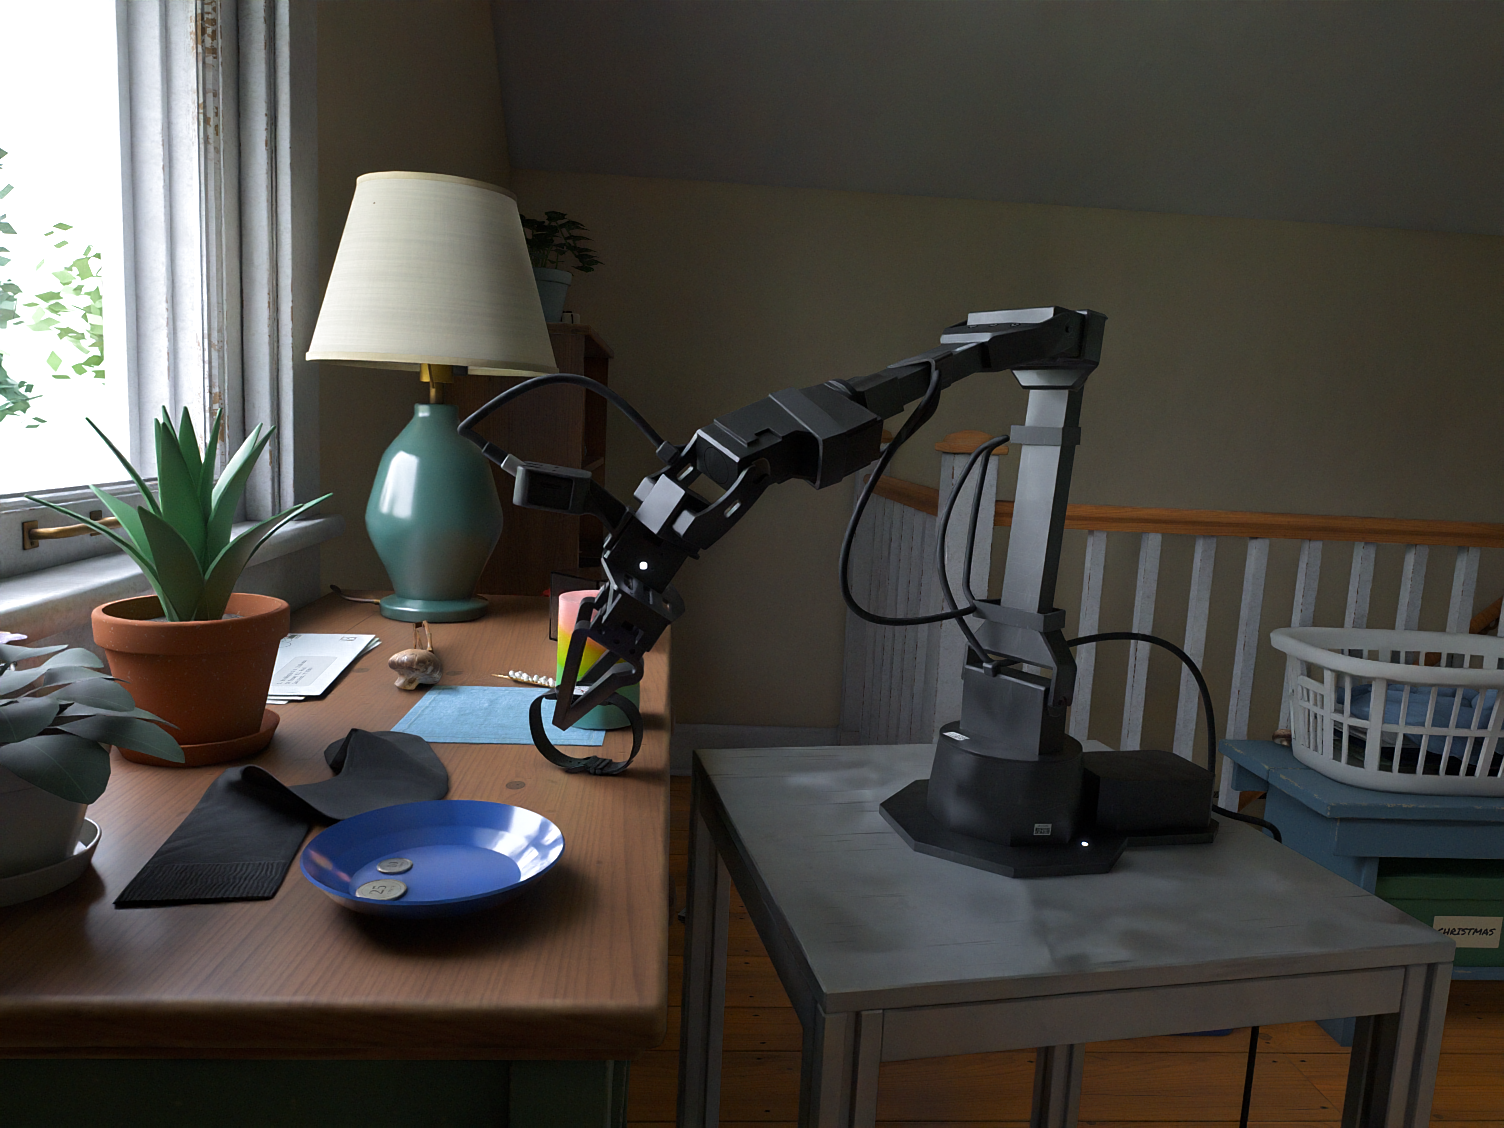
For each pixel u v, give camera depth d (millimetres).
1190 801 922
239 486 711
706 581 3044
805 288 2946
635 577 696
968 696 934
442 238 1096
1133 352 3039
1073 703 2114
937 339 2993
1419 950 747
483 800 660
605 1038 438
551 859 533
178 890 515
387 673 961
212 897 510
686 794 2936
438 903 473
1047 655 869
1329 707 1857
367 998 434
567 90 2652
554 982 453
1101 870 840
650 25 2510
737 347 2956
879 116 2721
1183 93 2673
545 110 2699
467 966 463
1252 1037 1002
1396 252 3052
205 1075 472
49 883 508
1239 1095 1697
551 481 671
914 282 2966
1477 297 3089
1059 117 2728
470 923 501
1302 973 727
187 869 538
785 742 3112
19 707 489
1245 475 3115
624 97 2670
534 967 465
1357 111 2720
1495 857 1806
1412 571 2108
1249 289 3037
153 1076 470
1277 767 1940
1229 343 3055
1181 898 802
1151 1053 1802
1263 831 2114
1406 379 3109
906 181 2892
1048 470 881
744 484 680
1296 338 3067
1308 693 2046
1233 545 3143
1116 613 3147
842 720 3080
